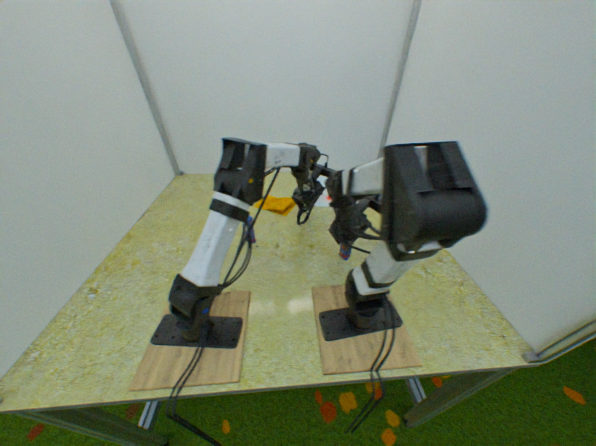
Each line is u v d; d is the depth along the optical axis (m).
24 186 0.499
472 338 0.519
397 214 0.261
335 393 1.078
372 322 0.495
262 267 0.687
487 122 0.587
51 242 0.552
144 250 0.742
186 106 1.013
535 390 1.094
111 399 0.421
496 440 0.950
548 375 1.147
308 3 0.831
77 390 0.432
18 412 0.420
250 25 0.857
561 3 0.424
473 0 0.614
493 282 0.589
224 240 0.455
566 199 0.429
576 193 0.414
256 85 0.983
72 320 0.545
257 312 0.566
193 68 0.928
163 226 0.846
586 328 0.396
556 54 0.435
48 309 0.539
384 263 0.345
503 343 0.510
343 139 1.164
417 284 0.640
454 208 0.236
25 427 0.970
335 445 0.934
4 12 0.476
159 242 0.774
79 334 0.518
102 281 0.639
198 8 0.817
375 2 0.843
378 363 0.464
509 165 0.535
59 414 0.504
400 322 0.526
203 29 0.854
